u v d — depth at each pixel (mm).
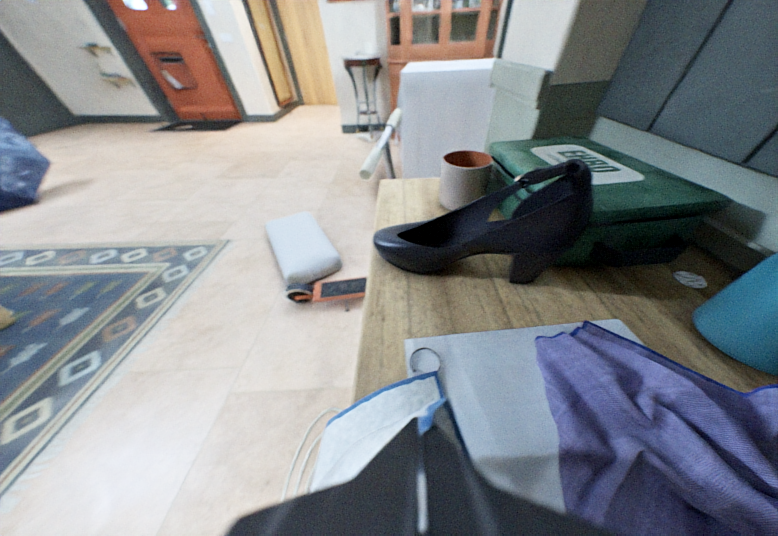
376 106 3246
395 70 2823
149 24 3588
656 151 376
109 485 784
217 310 1258
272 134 3672
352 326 1154
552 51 424
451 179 378
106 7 3461
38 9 3393
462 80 1426
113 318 1242
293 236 1485
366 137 3301
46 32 3538
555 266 310
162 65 3887
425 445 78
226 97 4153
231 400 940
